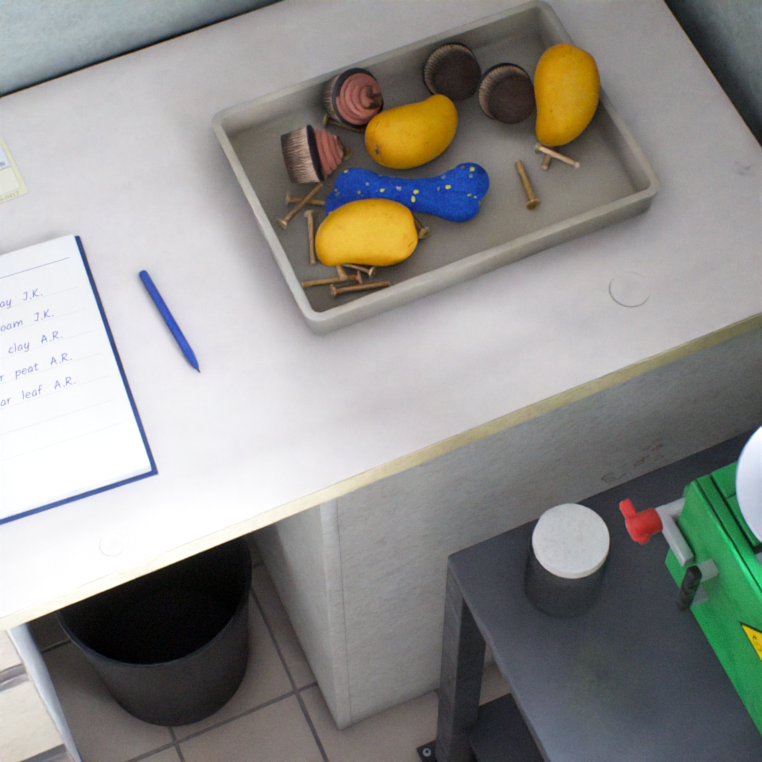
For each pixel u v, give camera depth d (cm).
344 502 200.1
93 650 237.7
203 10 212.7
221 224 200.3
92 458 184.8
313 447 187.1
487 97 202.1
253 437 187.6
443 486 207.9
